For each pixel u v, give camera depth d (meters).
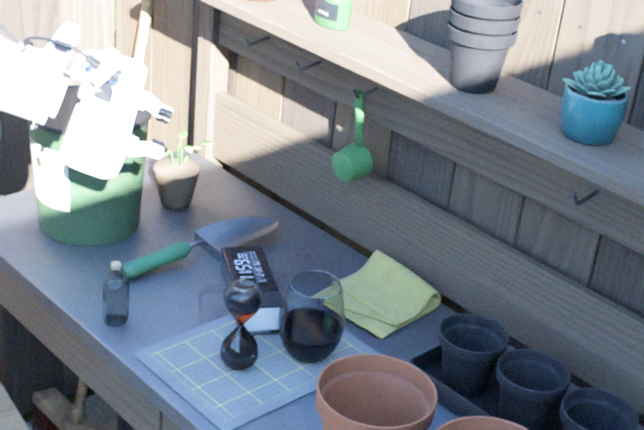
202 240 1.844
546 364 1.528
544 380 1.529
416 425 1.300
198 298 1.740
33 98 1.324
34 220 1.912
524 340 1.705
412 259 1.848
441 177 1.819
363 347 1.655
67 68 2.415
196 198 2.042
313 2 1.861
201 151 2.210
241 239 1.900
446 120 1.710
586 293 1.593
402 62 1.635
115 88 1.395
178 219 1.964
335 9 1.720
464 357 1.519
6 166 2.410
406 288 1.775
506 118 1.475
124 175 1.813
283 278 1.818
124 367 1.575
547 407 1.471
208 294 1.753
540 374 1.531
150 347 1.605
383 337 1.686
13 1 2.258
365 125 1.925
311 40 1.687
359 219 1.924
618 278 1.603
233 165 2.165
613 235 1.529
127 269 1.755
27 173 2.456
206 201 2.035
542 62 1.607
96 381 1.712
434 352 1.620
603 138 1.411
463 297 1.781
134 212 1.881
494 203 1.746
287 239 1.936
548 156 1.402
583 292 1.595
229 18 2.055
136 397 1.625
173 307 1.710
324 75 1.896
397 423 1.424
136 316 1.679
